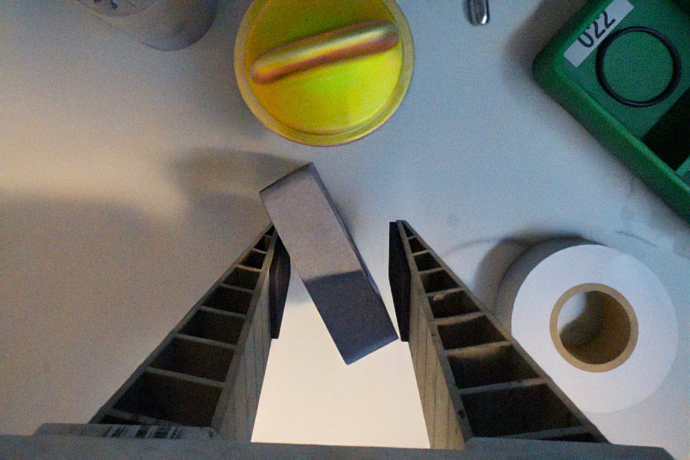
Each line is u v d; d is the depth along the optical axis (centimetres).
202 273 17.1
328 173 17.2
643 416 16.5
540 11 17.4
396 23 13.6
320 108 13.4
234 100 17.5
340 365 16.8
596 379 15.1
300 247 12.1
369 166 17.2
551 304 15.3
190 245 17.2
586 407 15.1
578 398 15.1
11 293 17.2
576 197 17.0
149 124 17.5
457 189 17.1
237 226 17.2
